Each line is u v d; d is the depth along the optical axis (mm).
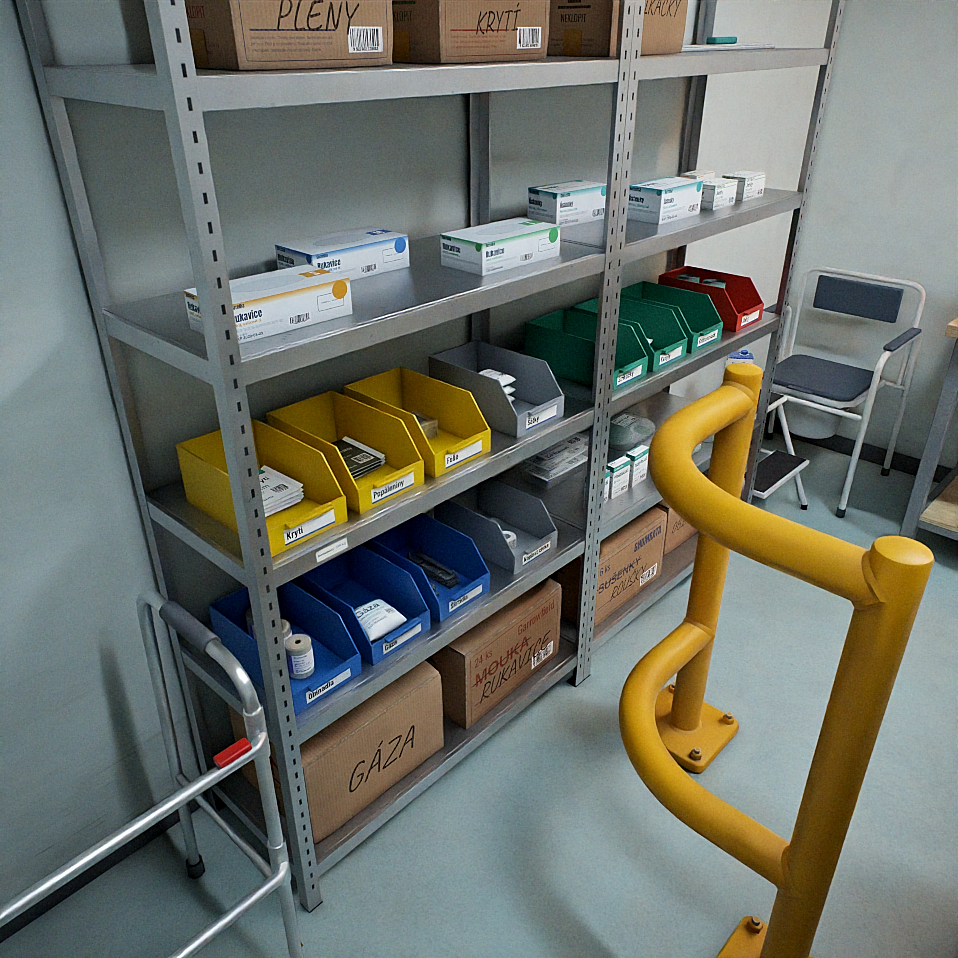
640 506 2369
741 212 2230
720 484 1877
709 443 2705
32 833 1745
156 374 1604
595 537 2225
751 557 1296
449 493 1702
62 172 1341
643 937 1775
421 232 1983
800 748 2237
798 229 2525
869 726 1265
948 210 3163
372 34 1318
